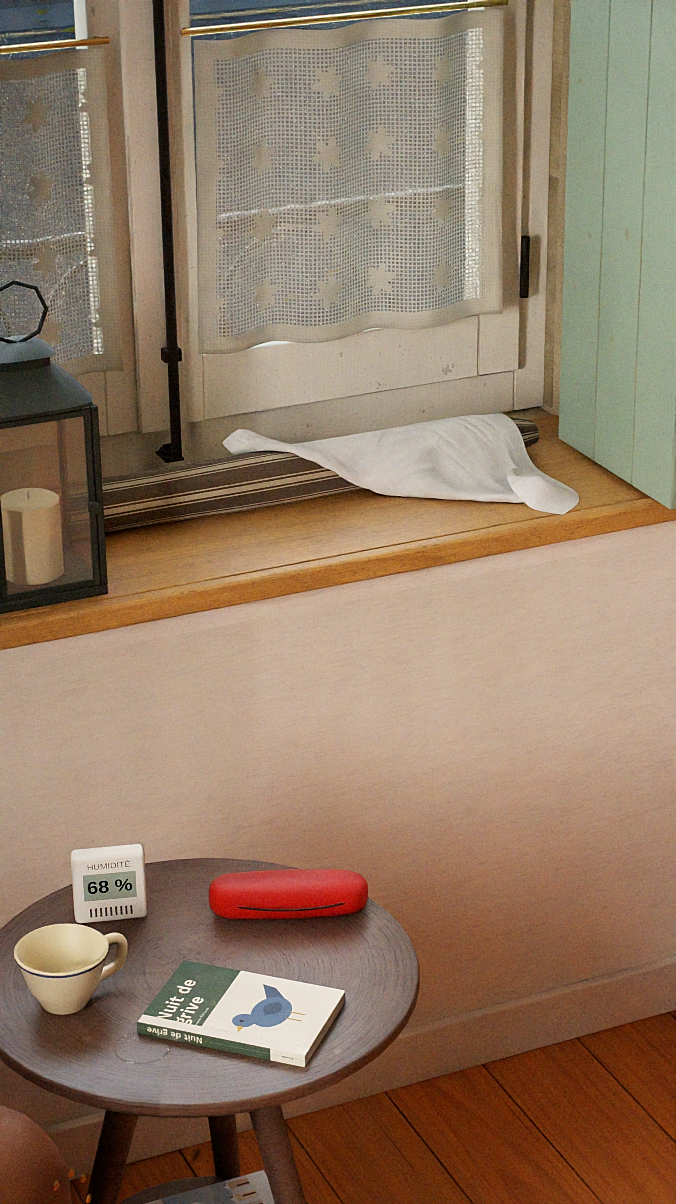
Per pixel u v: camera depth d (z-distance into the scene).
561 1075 3.105
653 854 3.133
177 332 2.903
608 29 2.777
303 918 2.404
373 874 2.953
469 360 3.107
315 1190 2.898
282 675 2.787
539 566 2.882
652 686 3.025
